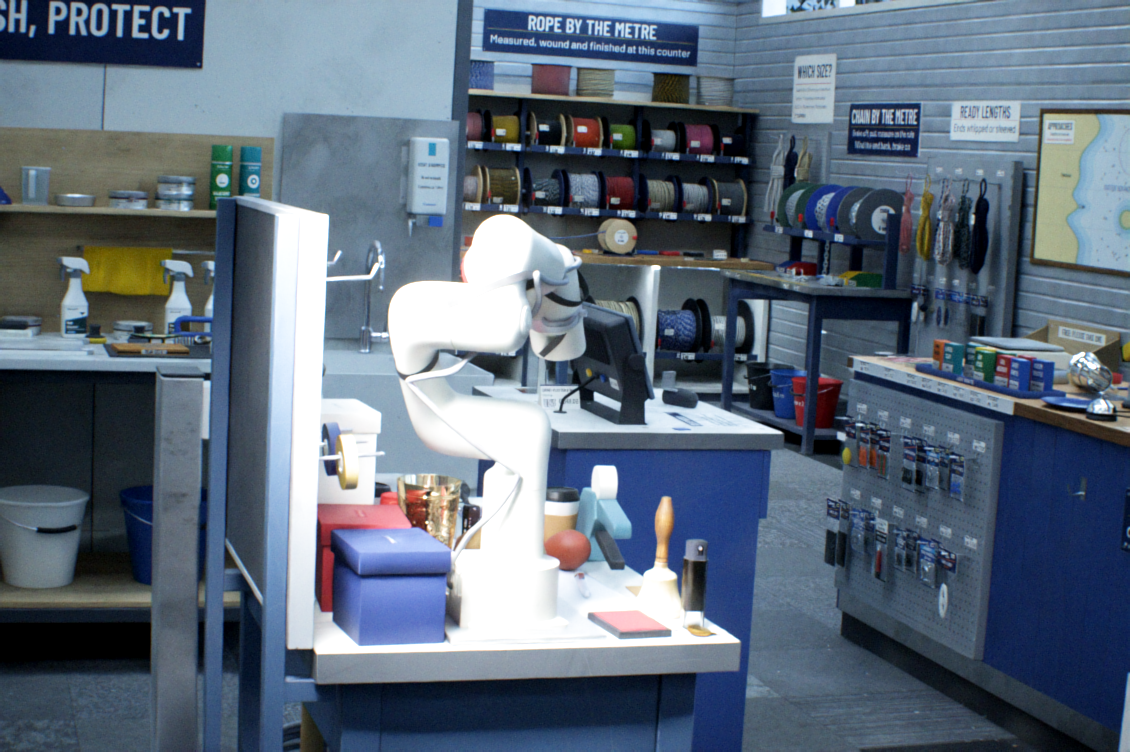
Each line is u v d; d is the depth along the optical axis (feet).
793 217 35.999
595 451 12.752
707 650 7.908
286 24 18.947
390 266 19.575
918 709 17.522
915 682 18.471
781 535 25.648
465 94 19.622
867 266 35.473
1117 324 27.498
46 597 16.919
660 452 12.900
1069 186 28.741
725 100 40.172
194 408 9.980
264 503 8.022
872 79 35.282
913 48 33.712
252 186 18.650
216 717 9.319
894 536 18.790
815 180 37.446
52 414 18.738
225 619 17.258
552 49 40.421
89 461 18.918
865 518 19.221
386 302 19.614
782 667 18.815
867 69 35.483
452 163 19.632
